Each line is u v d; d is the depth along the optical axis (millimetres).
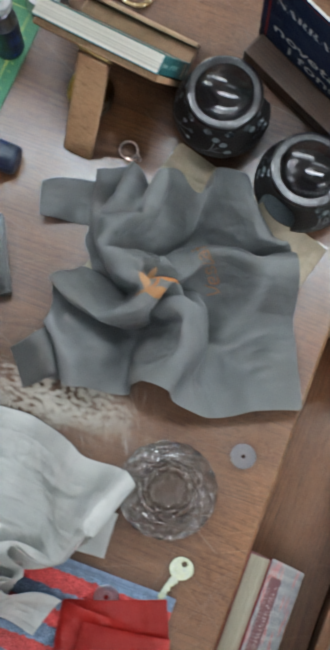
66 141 1507
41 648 1444
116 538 1465
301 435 1718
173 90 1534
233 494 1473
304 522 1703
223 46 1542
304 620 1686
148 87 1535
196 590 1458
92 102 1424
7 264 1484
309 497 1707
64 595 1452
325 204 1423
